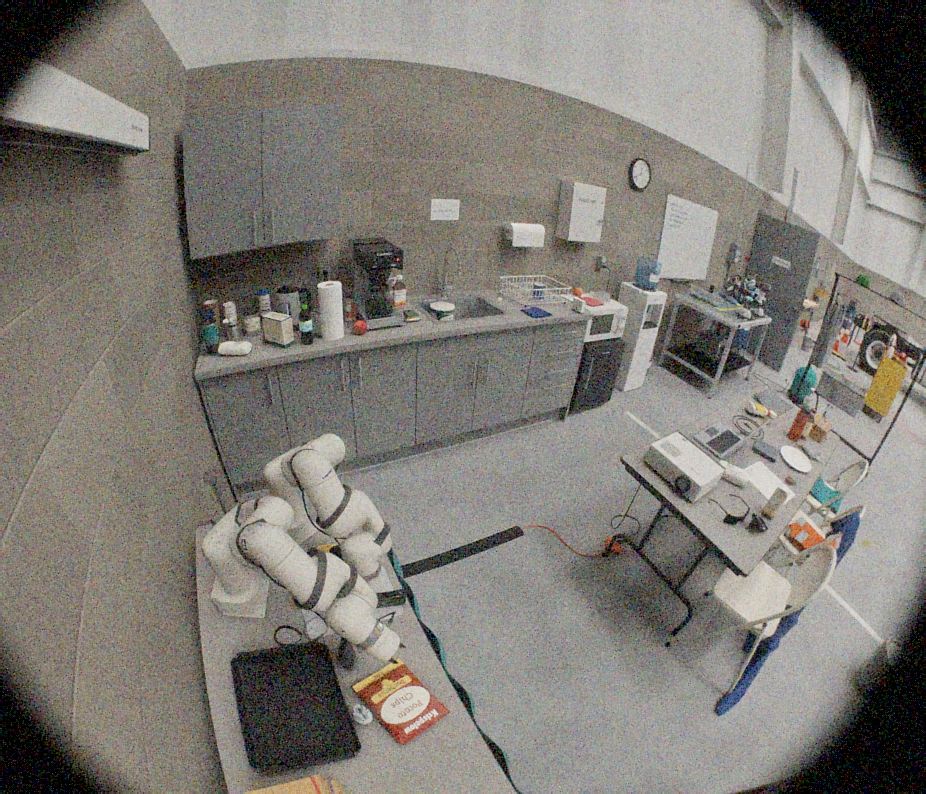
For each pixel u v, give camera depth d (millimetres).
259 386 1860
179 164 1448
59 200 438
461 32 1828
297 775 524
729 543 1106
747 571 987
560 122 2353
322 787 412
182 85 1263
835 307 2393
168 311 1323
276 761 541
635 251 3299
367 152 2010
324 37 1567
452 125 2108
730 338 3125
